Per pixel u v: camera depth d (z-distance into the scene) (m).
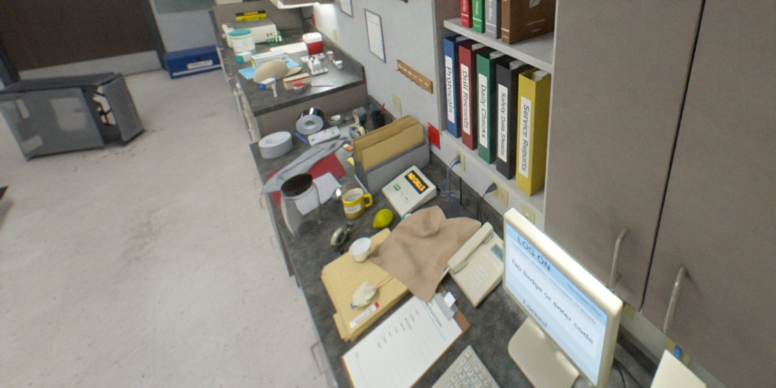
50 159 2.502
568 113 0.543
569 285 0.824
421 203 1.467
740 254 0.394
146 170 2.461
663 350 0.935
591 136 0.518
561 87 0.542
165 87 3.584
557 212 0.613
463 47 0.784
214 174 2.468
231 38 2.443
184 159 2.593
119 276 1.757
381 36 1.885
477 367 0.934
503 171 0.770
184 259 1.863
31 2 3.188
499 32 0.724
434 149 1.722
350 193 1.421
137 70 3.812
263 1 2.910
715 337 0.439
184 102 3.337
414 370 0.932
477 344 1.002
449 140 0.901
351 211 1.374
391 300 1.082
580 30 0.491
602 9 0.458
